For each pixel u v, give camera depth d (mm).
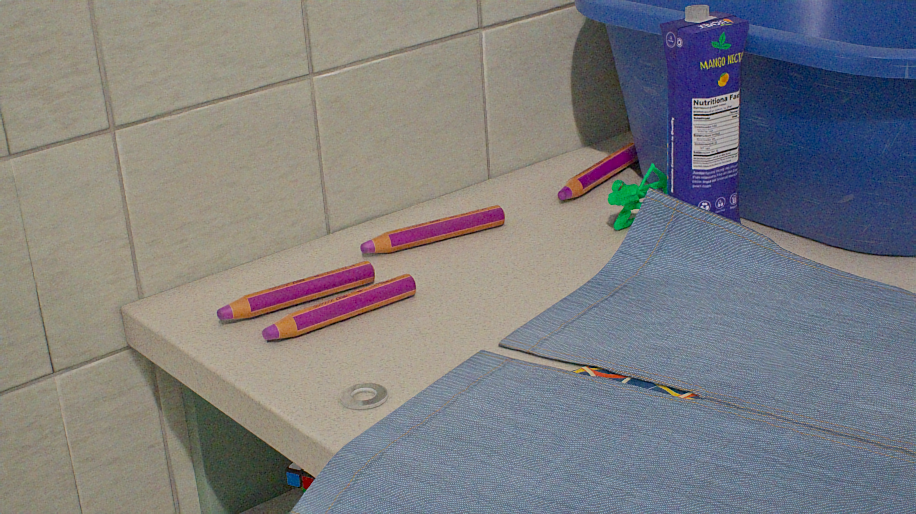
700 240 955
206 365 891
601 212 1071
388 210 1103
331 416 820
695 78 917
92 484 1008
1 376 943
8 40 885
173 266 1000
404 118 1088
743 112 991
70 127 925
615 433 773
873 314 882
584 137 1210
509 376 840
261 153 1019
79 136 933
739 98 940
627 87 1078
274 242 1047
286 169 1036
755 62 962
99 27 919
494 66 1129
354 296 932
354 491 749
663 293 929
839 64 887
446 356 878
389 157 1090
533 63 1153
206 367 891
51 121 916
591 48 1187
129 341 983
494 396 818
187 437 1047
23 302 938
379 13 1048
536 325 901
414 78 1084
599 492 722
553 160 1180
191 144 983
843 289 916
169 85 960
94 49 921
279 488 1086
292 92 1021
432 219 1081
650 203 961
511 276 978
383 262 1014
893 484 711
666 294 928
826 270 937
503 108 1146
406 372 862
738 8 1207
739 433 763
